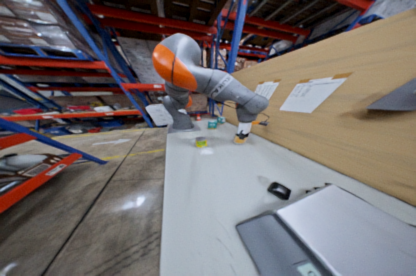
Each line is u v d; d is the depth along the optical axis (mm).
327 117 363
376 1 1791
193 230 224
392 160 273
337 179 352
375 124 279
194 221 240
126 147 1715
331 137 371
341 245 155
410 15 203
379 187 308
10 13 975
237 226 217
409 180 260
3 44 1097
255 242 190
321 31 2471
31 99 2141
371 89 268
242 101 350
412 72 218
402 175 267
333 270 134
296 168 407
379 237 163
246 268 174
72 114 1912
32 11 997
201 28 1946
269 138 641
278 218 209
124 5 1490
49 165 813
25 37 1101
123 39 1936
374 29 239
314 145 428
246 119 447
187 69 280
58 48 1216
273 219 210
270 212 228
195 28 1925
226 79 315
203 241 207
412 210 256
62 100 2458
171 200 289
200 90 359
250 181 349
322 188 250
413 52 211
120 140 1991
